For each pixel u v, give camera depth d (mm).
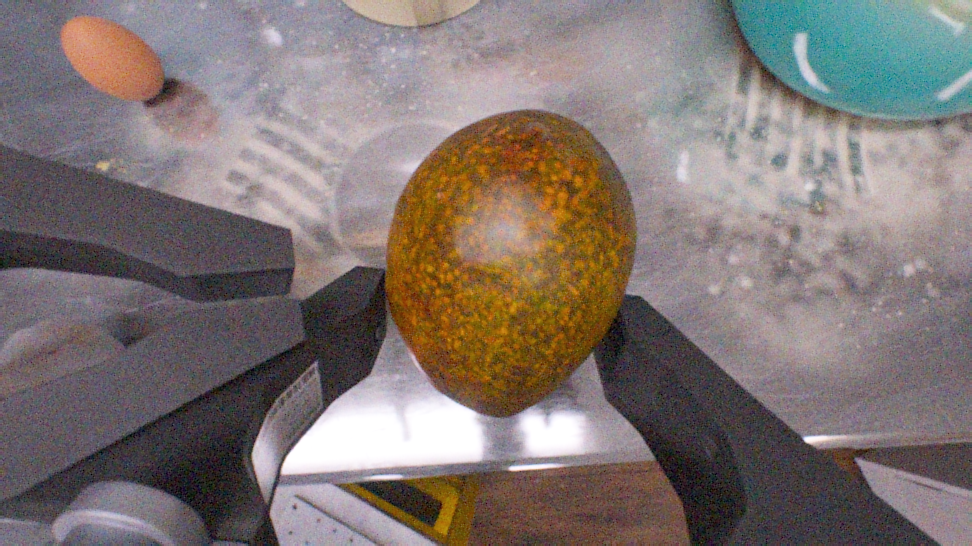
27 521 58
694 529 88
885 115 234
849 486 76
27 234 69
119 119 297
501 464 241
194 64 303
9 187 69
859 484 76
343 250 270
